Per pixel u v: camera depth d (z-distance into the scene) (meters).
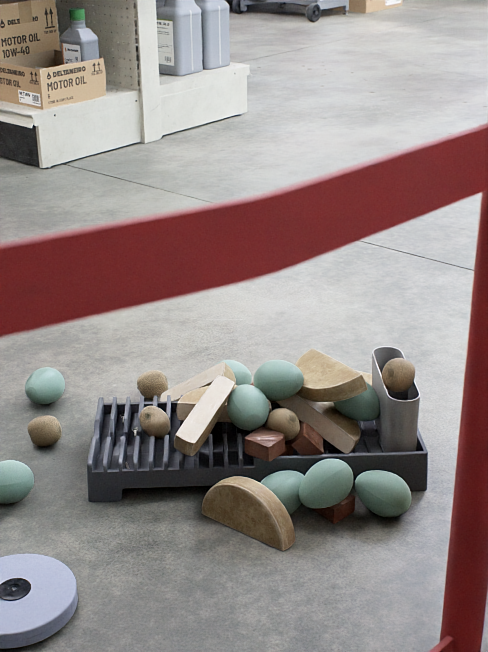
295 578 1.237
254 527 1.302
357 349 1.814
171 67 3.298
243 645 1.132
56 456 1.498
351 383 1.393
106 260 0.329
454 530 0.552
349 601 1.197
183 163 2.949
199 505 1.379
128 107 3.086
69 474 1.453
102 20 3.111
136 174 2.851
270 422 1.395
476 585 0.559
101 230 0.324
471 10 5.854
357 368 1.746
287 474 1.339
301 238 0.372
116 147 3.093
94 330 1.901
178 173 2.855
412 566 1.255
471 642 0.576
